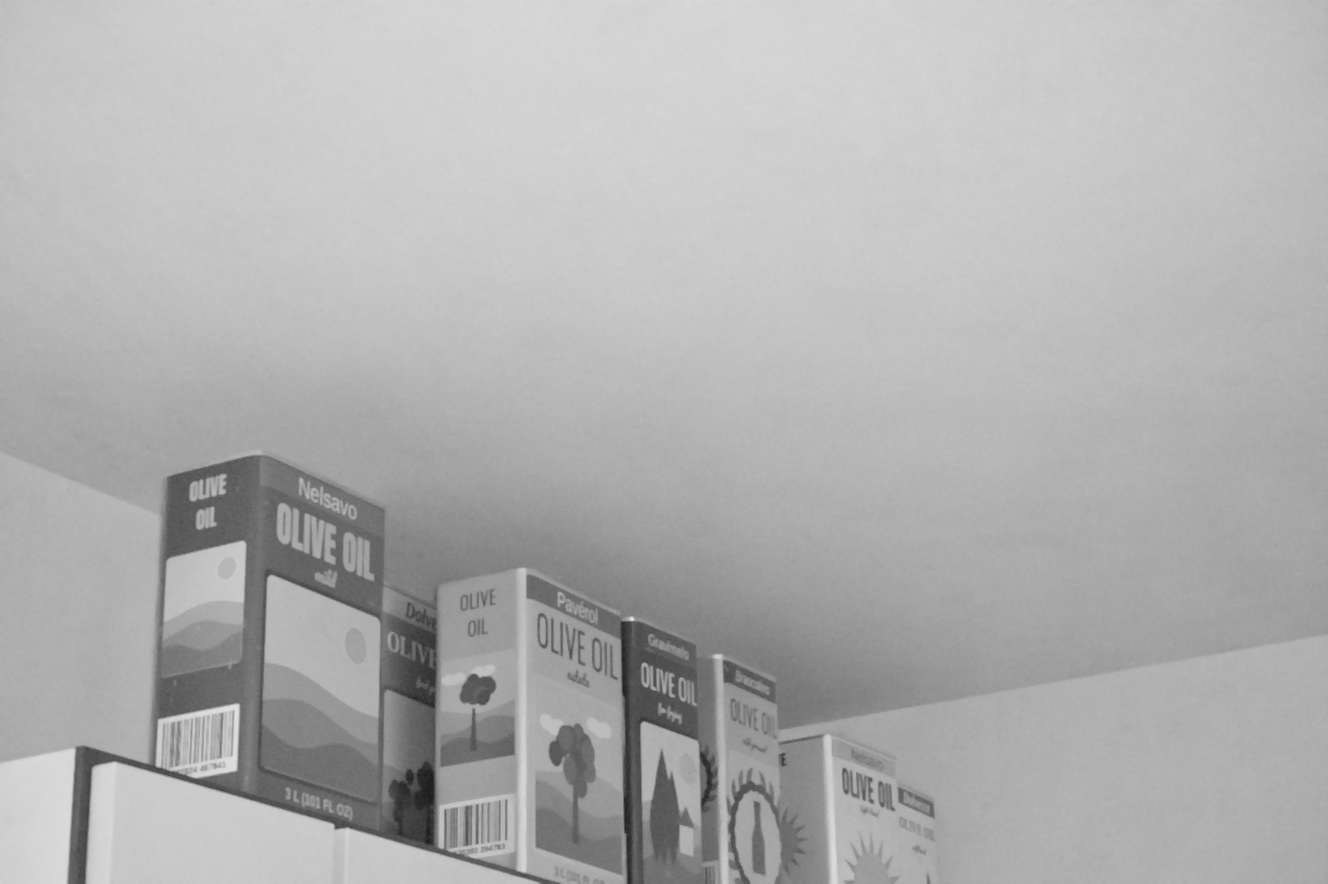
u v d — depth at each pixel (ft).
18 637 6.452
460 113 4.932
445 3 4.557
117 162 5.090
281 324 5.832
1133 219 5.419
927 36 4.698
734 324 5.883
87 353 5.963
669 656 7.315
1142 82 4.873
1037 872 8.535
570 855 6.643
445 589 6.849
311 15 4.586
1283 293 5.784
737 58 4.758
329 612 6.010
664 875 7.055
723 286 5.690
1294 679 8.265
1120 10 4.626
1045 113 4.979
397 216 5.336
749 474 6.790
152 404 6.258
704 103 4.915
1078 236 5.490
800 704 8.900
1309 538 7.365
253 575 5.822
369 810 5.991
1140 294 5.774
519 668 6.656
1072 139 5.081
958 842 8.717
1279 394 6.344
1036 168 5.193
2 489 6.510
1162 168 5.204
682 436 6.526
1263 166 5.205
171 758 5.774
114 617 6.763
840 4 4.588
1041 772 8.632
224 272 5.571
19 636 6.456
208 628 5.833
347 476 6.744
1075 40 4.722
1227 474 6.863
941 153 5.124
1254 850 8.169
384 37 4.662
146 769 5.251
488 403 6.295
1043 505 7.060
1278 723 8.250
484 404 6.301
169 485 6.030
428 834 6.785
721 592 7.720
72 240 5.410
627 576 7.561
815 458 6.690
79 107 4.880
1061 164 5.179
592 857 6.734
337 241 5.440
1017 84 4.870
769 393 6.272
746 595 7.752
